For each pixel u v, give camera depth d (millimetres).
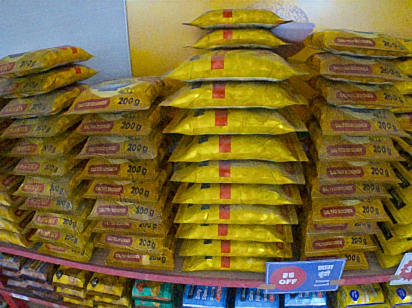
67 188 554
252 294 634
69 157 560
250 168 477
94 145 519
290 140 525
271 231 535
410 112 580
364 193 498
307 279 549
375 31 664
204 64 413
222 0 682
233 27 573
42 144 524
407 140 492
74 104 473
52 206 571
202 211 527
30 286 705
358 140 468
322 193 507
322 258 583
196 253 567
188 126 455
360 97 427
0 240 646
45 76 462
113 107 458
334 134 432
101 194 548
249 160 491
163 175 579
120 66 796
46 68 447
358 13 652
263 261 572
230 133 460
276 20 538
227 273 592
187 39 739
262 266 568
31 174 529
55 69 500
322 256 585
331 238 562
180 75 422
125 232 568
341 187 507
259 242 560
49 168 534
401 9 626
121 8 722
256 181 481
